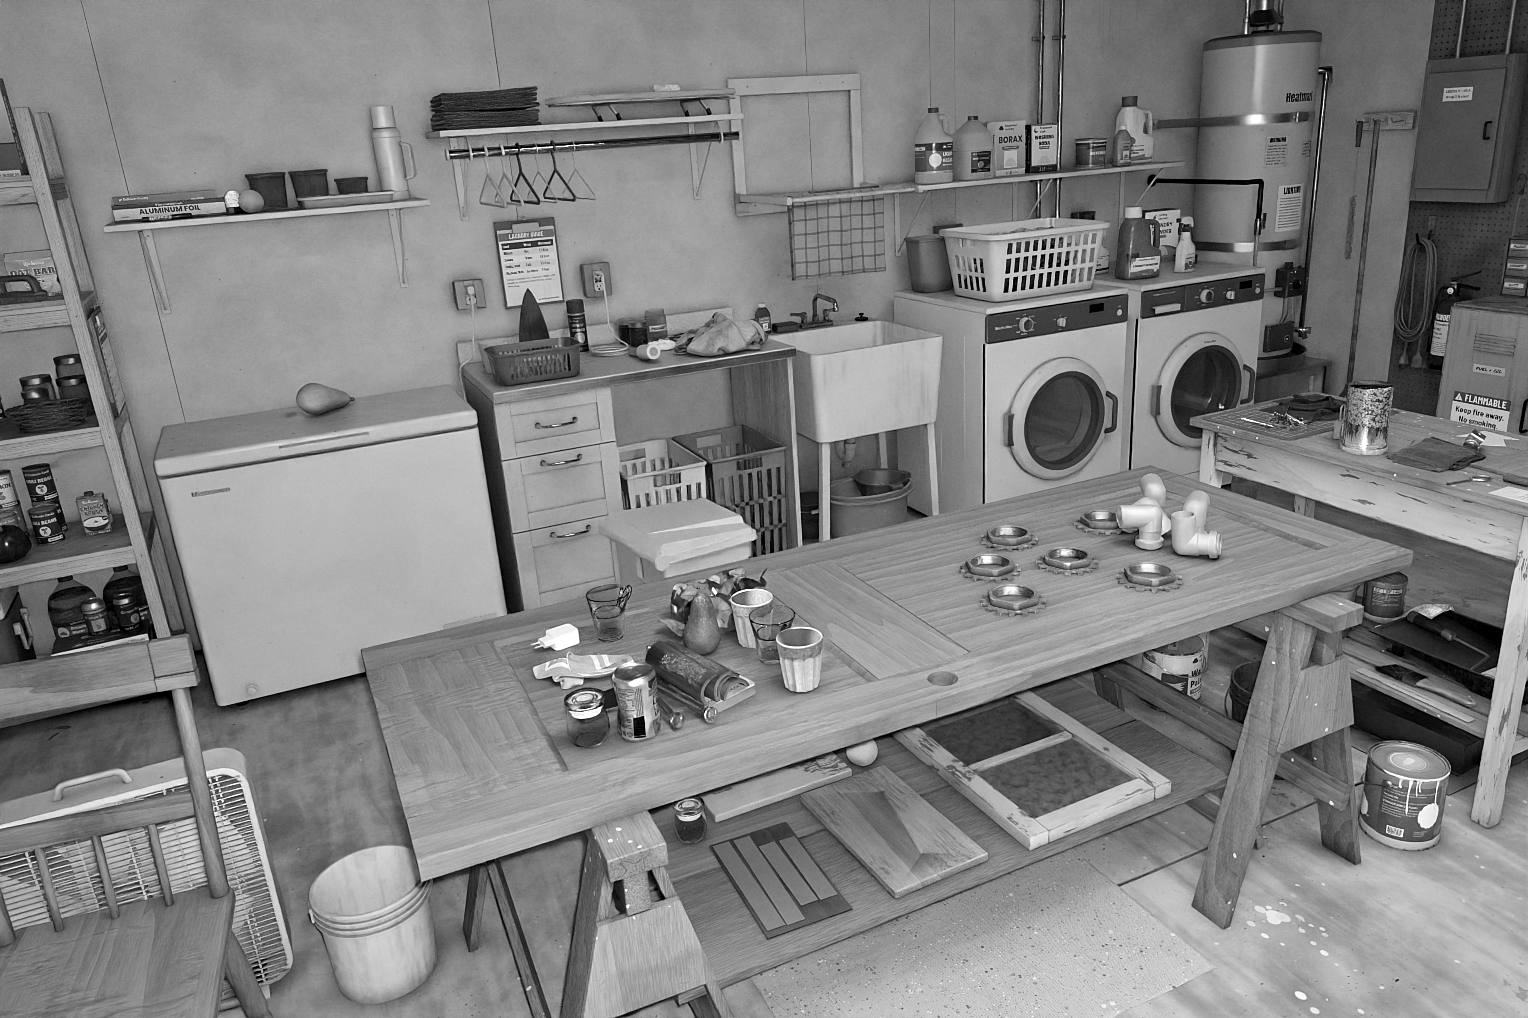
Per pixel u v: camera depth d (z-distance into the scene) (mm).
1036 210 4943
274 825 2878
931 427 4348
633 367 3787
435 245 3910
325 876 2306
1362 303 5029
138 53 3383
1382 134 4783
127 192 3469
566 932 2420
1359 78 4829
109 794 2071
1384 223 4856
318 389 3552
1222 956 2233
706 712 1822
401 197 3708
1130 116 4859
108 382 3536
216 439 3376
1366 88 4809
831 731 1752
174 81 3442
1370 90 4794
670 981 1675
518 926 2138
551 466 3719
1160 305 4428
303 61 3579
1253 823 2253
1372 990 2125
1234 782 2298
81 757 3274
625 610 2254
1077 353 4318
